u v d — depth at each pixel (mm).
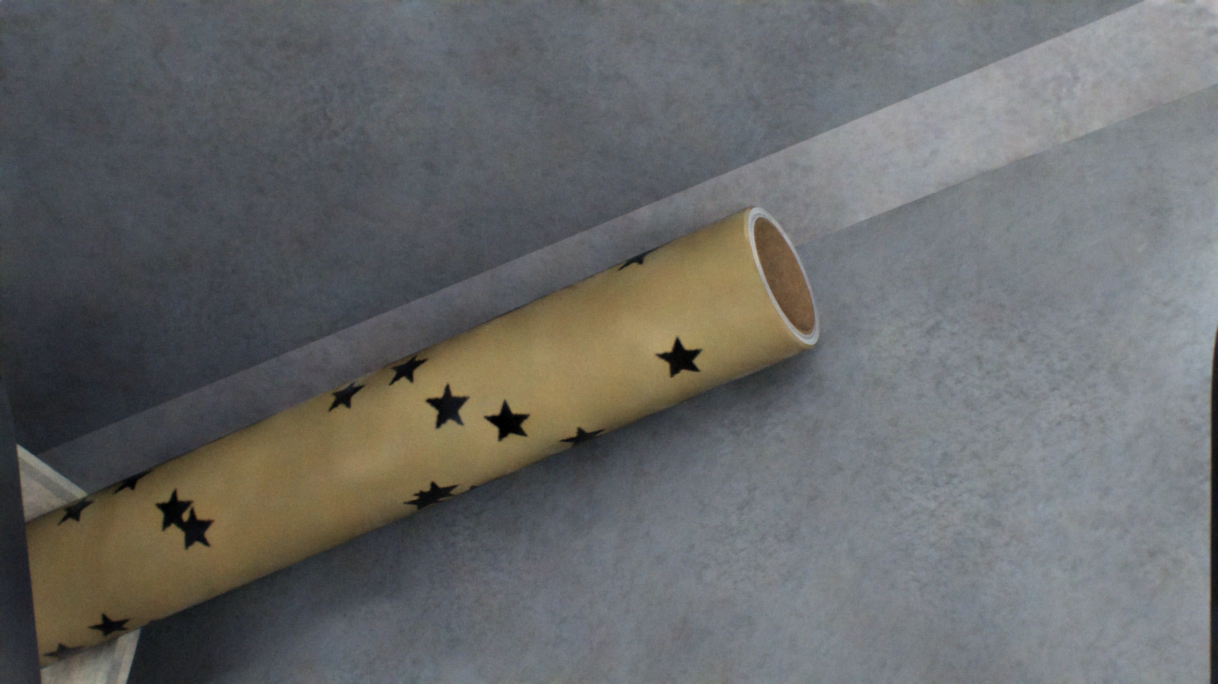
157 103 990
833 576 901
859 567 896
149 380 1112
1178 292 875
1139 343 874
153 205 1031
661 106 956
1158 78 916
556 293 951
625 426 1006
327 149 996
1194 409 846
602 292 936
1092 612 828
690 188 985
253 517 976
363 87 969
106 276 1066
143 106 992
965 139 949
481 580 1009
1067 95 927
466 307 1051
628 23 929
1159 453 845
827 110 947
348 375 1092
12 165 1025
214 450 990
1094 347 885
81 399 1127
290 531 977
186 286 1064
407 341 1071
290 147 997
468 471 959
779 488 939
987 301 925
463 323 1059
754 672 900
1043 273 916
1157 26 899
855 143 957
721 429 973
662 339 925
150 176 1019
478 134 979
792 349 926
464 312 1054
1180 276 878
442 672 995
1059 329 898
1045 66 919
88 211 1039
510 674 972
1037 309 909
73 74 984
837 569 902
